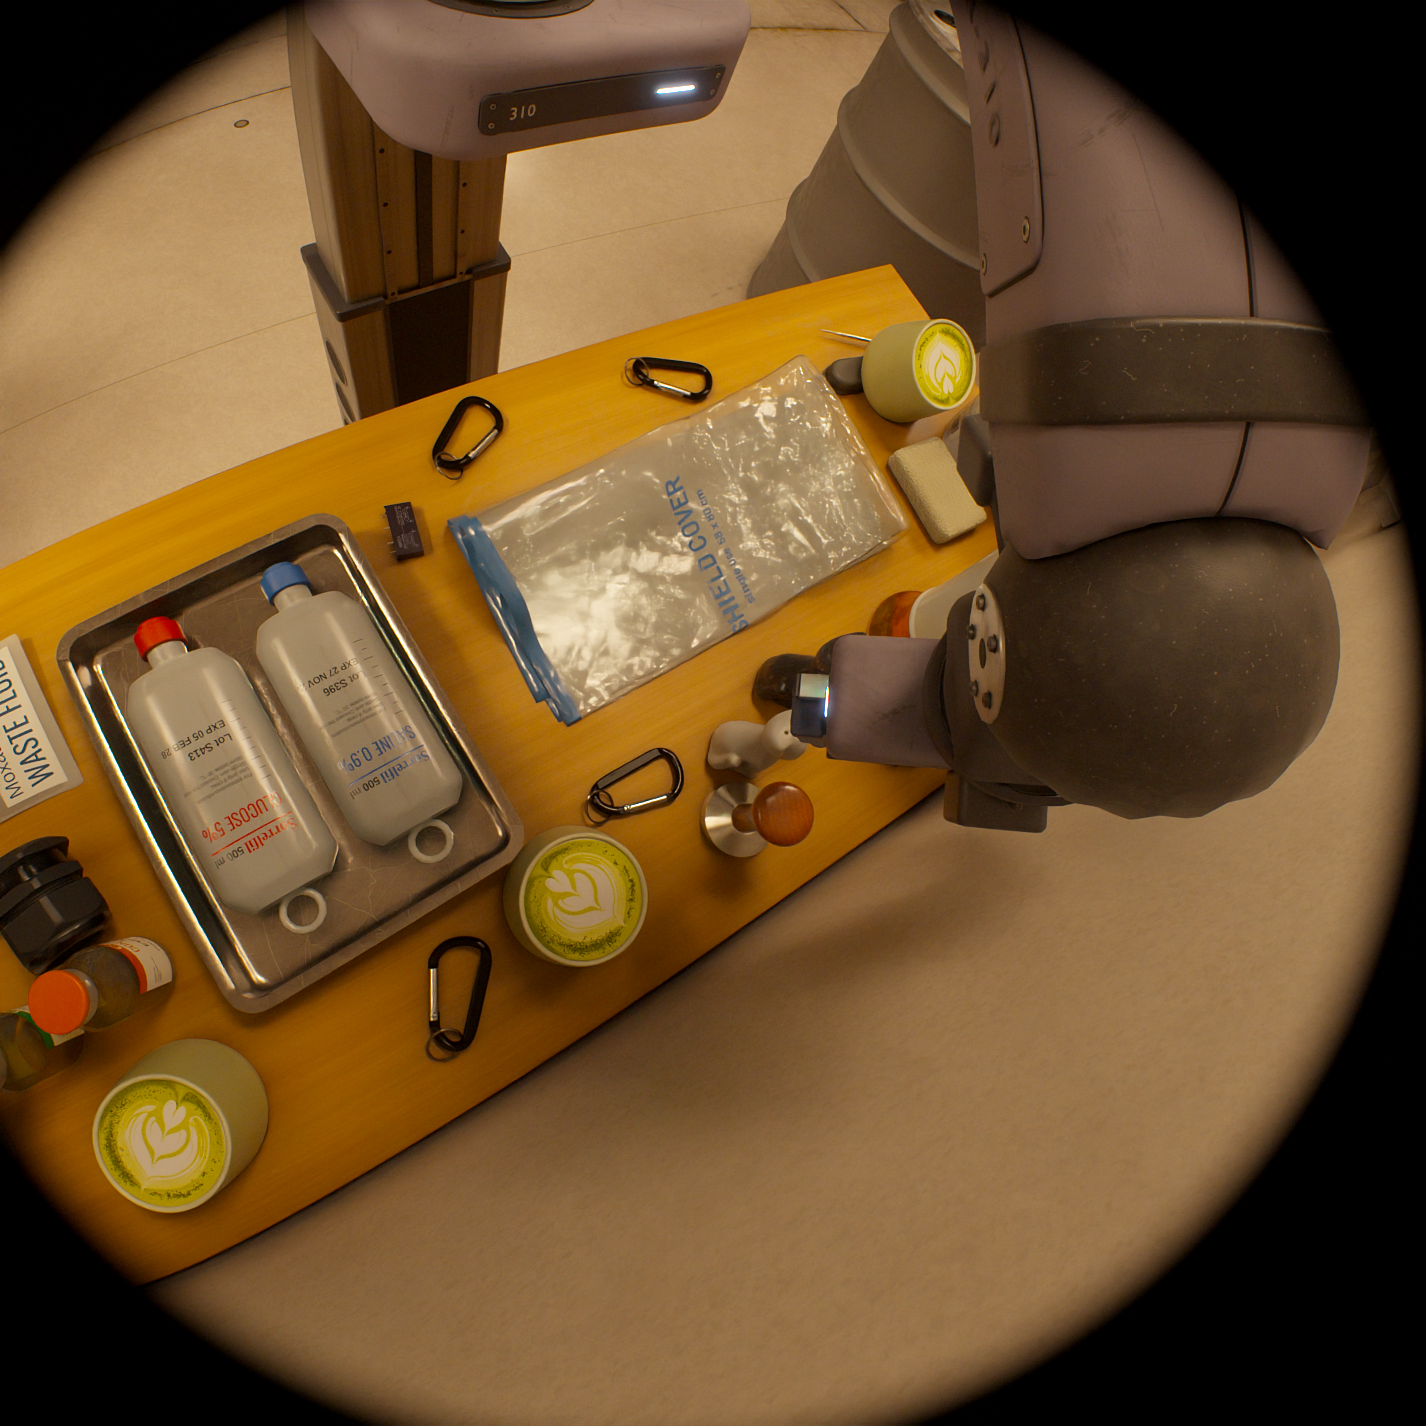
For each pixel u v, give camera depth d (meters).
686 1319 0.187
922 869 0.448
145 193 1.456
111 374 1.346
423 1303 0.254
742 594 0.577
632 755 0.521
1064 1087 0.199
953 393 0.608
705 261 1.823
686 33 0.377
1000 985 0.274
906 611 0.575
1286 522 0.099
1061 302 0.093
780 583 0.589
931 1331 0.142
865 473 0.641
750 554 0.588
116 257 1.403
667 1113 0.321
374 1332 0.245
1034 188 0.091
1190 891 0.253
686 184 1.881
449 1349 0.217
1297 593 0.098
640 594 0.553
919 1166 0.202
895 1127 0.227
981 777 0.190
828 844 0.545
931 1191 0.189
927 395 0.597
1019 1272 0.145
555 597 0.534
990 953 0.302
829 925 0.445
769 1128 0.267
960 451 0.226
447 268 0.727
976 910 0.350
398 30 0.319
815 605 0.593
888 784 0.571
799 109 2.113
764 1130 0.267
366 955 0.444
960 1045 0.251
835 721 0.251
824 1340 0.156
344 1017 0.431
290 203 1.548
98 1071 0.383
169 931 0.415
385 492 0.518
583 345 1.656
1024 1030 0.237
